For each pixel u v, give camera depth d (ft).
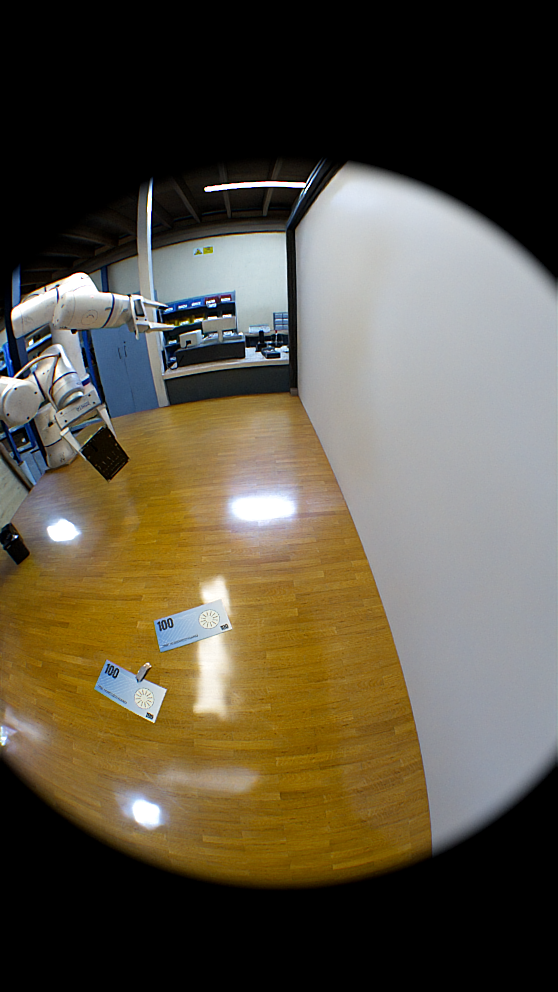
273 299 9.599
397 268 0.778
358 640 1.472
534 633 0.454
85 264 5.616
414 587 1.218
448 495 0.906
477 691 0.654
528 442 0.473
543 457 0.428
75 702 1.076
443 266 0.509
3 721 0.717
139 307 1.576
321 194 1.038
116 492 2.579
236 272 8.375
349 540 2.035
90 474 2.906
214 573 1.849
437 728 0.846
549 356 0.302
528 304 0.279
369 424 1.608
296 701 1.232
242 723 1.141
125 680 1.256
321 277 1.879
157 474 2.766
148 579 1.805
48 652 1.283
